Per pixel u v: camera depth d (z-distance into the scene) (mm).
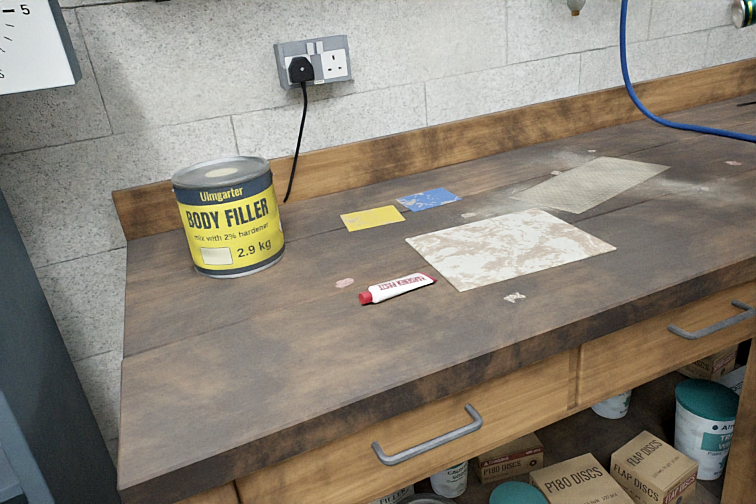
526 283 741
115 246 1090
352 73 1154
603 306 671
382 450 615
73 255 1065
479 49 1250
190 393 604
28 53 692
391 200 1107
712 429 1154
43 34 691
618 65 1422
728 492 1119
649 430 1373
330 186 1183
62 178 1011
